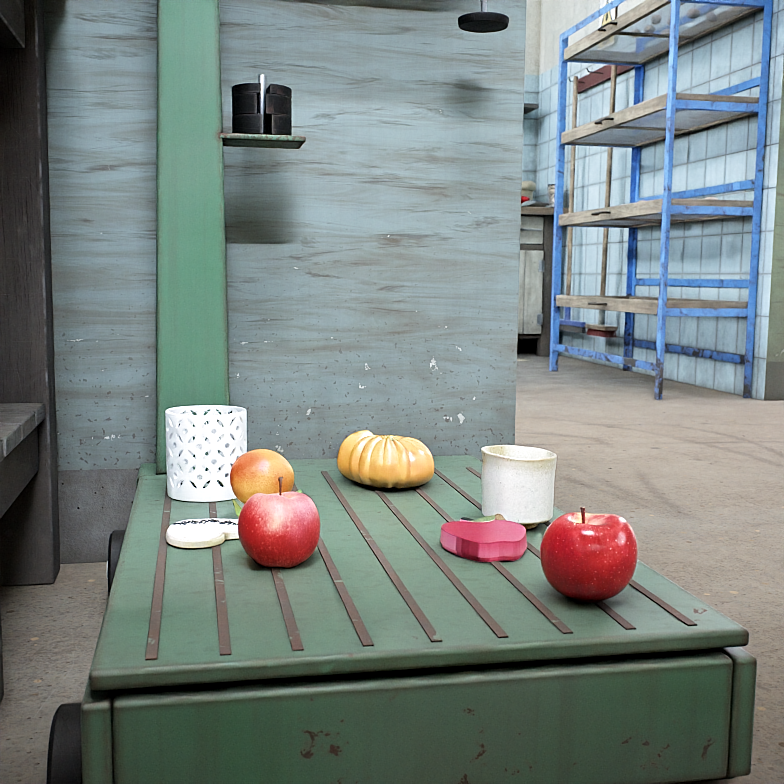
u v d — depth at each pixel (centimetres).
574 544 77.8
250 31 142.2
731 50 373.2
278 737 67.8
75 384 143.3
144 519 106.0
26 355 131.8
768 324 351.6
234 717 67.0
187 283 129.6
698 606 79.9
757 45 356.1
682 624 75.7
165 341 129.9
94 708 65.1
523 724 71.4
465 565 90.5
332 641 71.3
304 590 82.8
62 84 138.1
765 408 333.4
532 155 583.8
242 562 90.6
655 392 353.9
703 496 196.8
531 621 76.0
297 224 146.8
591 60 439.1
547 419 301.2
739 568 147.9
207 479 113.6
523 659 71.3
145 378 145.1
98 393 144.1
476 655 70.5
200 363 131.2
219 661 67.4
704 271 394.9
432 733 70.0
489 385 155.7
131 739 65.8
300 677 70.7
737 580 142.0
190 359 130.9
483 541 91.3
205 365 131.3
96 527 146.3
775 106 345.6
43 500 134.5
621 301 382.4
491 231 152.8
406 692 69.3
